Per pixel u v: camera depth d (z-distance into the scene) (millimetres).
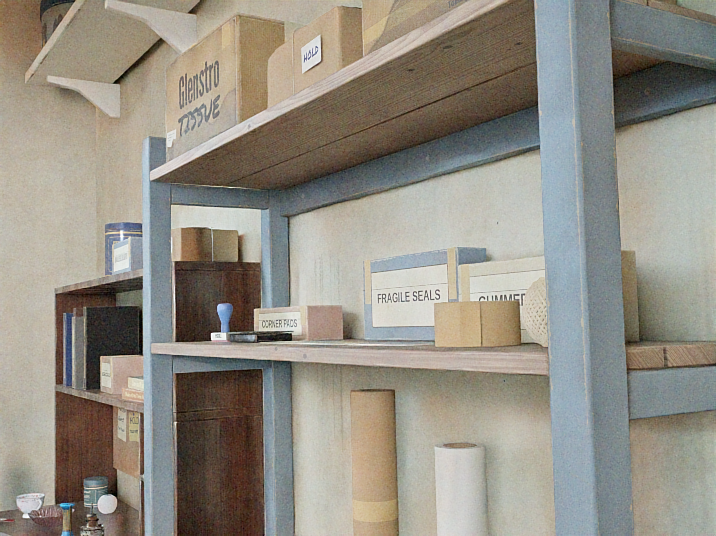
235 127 1265
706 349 802
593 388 657
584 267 663
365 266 1378
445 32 824
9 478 2926
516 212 1172
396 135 1273
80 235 3111
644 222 984
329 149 1363
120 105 2888
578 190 668
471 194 1257
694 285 925
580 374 663
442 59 908
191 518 1765
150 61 2608
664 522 954
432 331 1213
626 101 979
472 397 1248
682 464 934
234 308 1849
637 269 991
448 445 1145
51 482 2996
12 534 2361
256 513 1841
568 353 674
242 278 1864
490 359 758
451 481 1101
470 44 861
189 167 1487
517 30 823
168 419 1607
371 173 1453
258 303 1880
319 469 1645
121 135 2872
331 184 1572
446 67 937
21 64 3046
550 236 693
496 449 1201
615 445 665
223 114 1377
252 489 1841
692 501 923
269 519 1726
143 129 2659
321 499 1636
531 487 1138
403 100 1072
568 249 676
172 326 1790
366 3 1002
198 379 1795
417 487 1364
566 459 674
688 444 928
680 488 936
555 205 689
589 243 667
